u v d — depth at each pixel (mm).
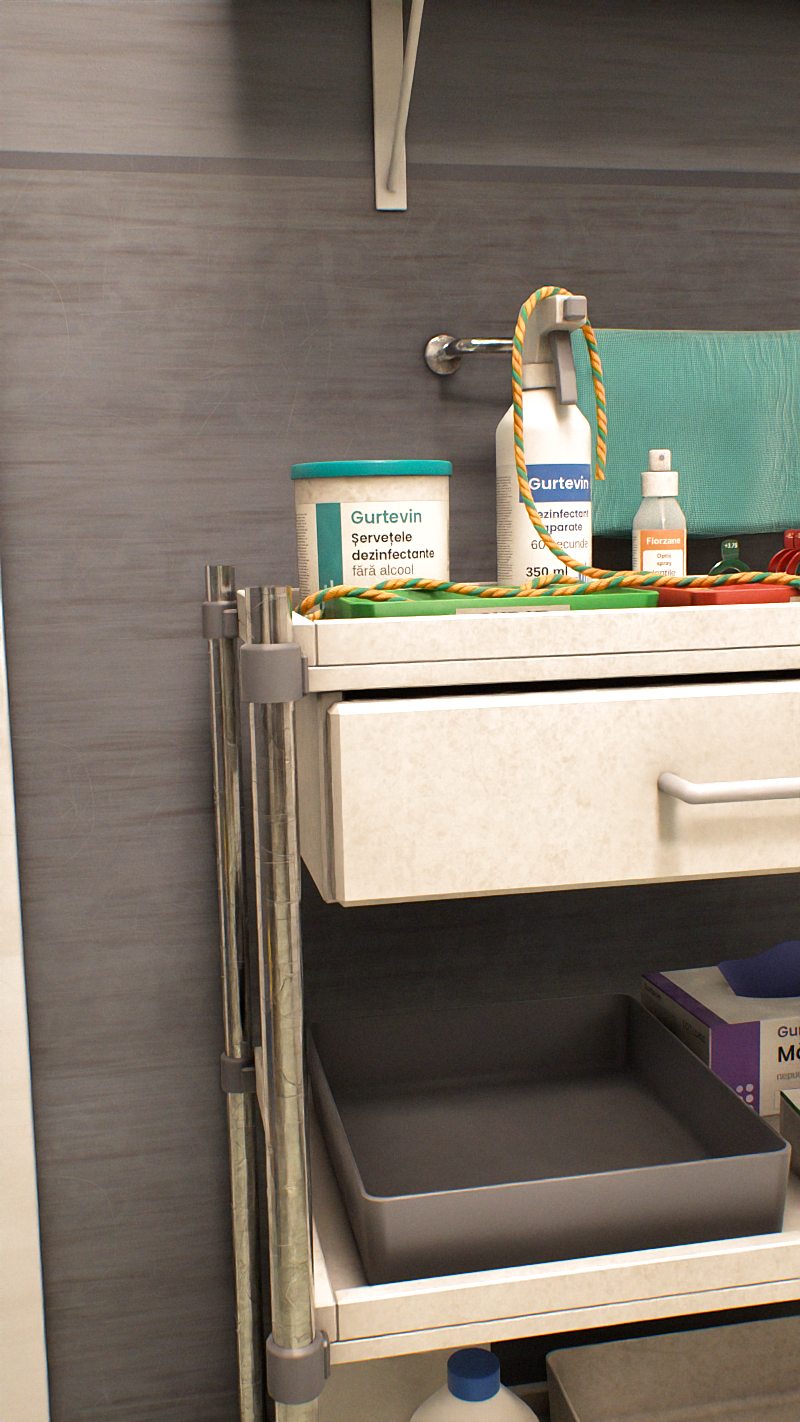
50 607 1042
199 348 1040
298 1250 663
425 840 661
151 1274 1123
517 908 1147
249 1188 1050
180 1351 1136
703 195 1102
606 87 1076
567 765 670
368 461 853
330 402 1064
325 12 1028
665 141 1091
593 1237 750
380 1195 840
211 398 1046
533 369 922
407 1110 961
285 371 1055
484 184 1067
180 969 1097
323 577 877
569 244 1086
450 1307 706
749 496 1048
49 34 993
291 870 640
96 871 1074
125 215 1018
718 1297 736
